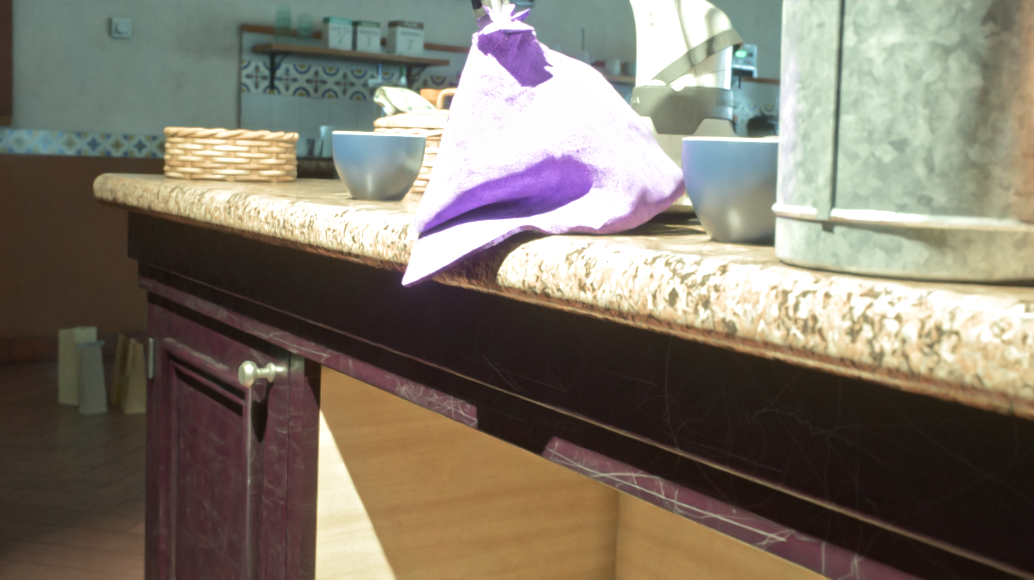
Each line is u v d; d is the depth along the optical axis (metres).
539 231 0.782
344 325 1.129
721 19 1.314
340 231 1.026
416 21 5.851
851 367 0.553
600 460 0.809
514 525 1.461
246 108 5.394
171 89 5.204
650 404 0.742
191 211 1.377
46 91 4.913
